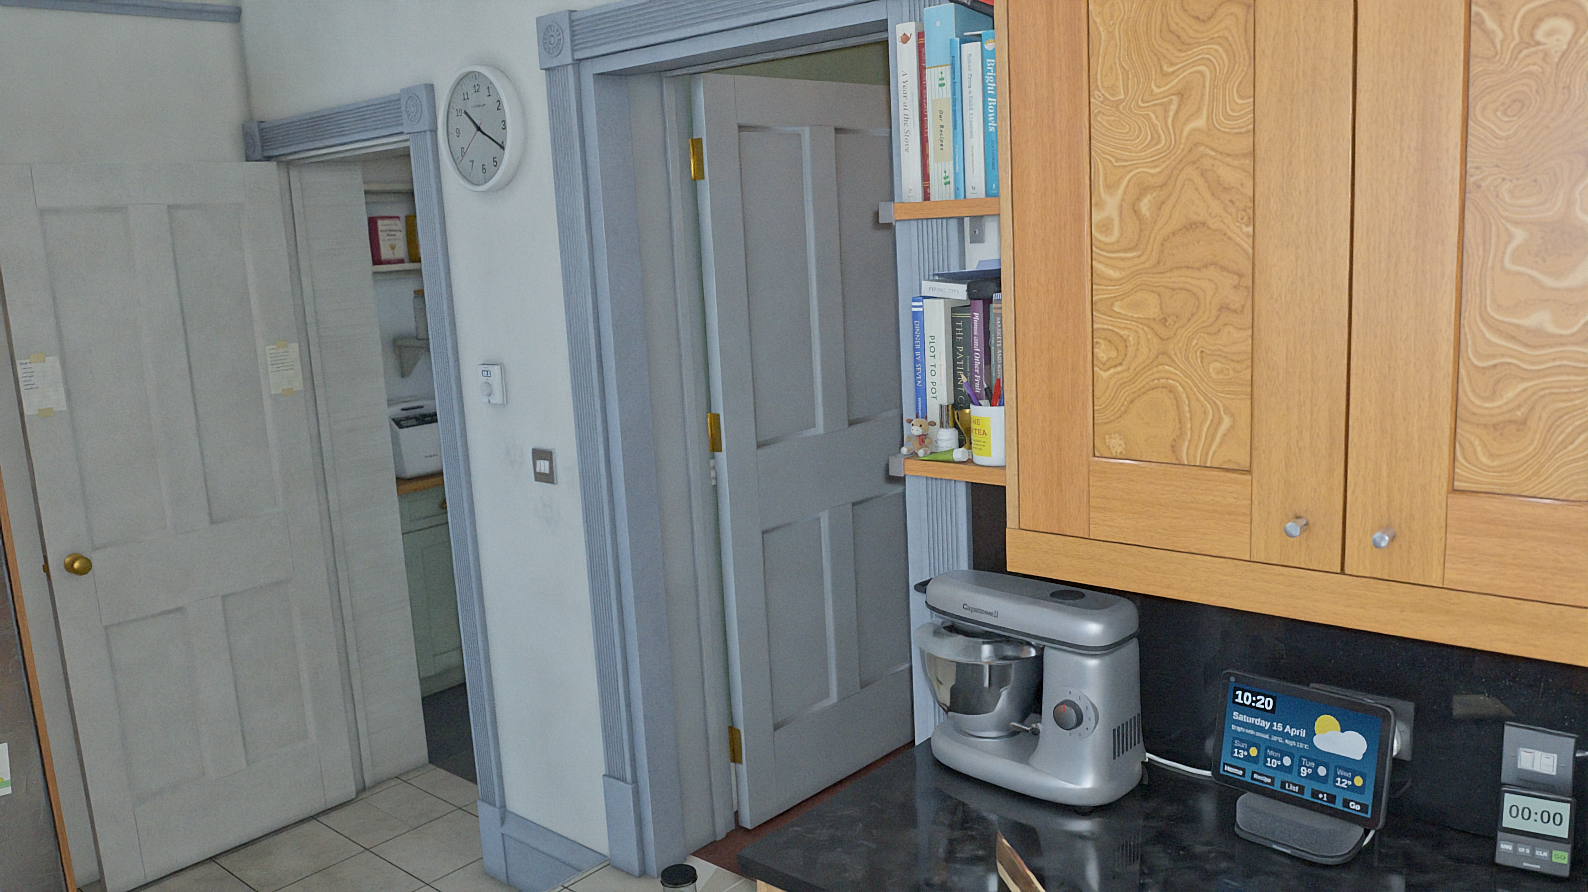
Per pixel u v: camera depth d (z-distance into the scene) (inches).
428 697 193.23
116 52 135.09
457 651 194.91
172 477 137.58
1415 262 52.37
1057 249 63.72
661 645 116.43
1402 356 53.38
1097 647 70.47
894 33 83.78
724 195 116.38
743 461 121.27
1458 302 51.66
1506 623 52.35
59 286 127.57
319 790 154.29
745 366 120.37
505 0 111.15
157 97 138.85
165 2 137.62
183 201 136.08
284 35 138.53
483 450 125.70
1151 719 78.92
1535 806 62.27
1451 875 62.73
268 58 141.85
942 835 70.27
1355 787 63.59
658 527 114.95
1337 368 55.33
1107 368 63.30
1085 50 60.92
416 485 185.62
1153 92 59.14
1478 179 50.45
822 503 130.58
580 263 109.27
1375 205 53.06
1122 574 64.42
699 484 119.08
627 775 117.38
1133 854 66.93
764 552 125.39
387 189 188.76
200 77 142.33
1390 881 62.58
